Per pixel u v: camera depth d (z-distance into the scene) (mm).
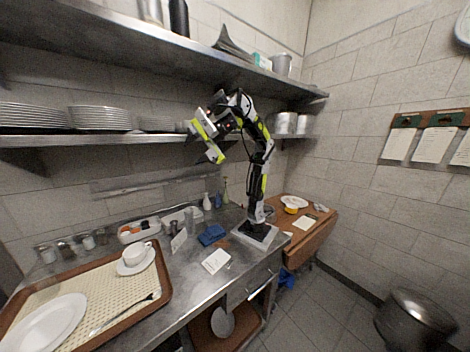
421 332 814
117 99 632
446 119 752
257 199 634
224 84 774
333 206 1289
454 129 729
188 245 667
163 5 633
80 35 415
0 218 536
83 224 687
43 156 555
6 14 341
